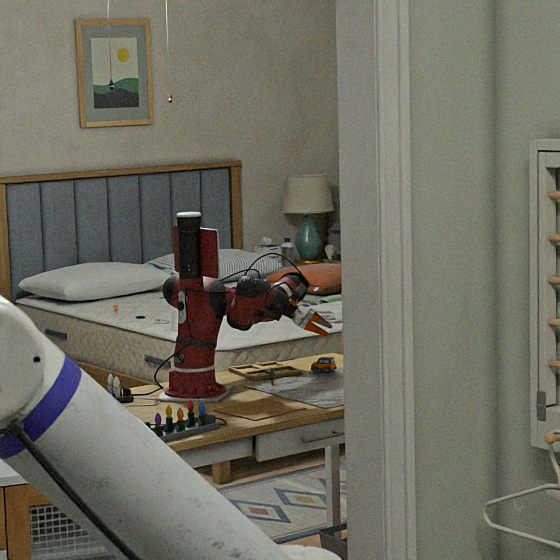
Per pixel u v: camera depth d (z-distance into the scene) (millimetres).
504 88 3005
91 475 1576
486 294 3075
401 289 2918
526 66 2951
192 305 4894
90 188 8339
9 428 1523
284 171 9236
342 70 2911
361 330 2952
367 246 2908
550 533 3040
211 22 8797
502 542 3158
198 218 4875
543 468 3035
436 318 2997
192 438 4402
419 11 2885
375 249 2890
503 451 3124
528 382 3042
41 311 7827
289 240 8934
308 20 9229
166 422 4472
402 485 2970
